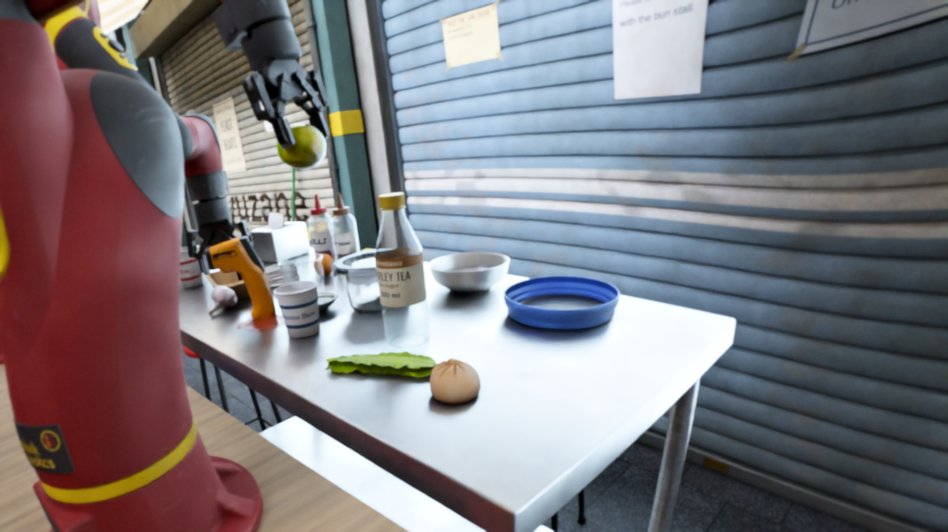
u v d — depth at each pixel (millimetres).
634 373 577
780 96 1224
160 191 330
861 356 1292
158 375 353
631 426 509
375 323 851
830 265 1276
